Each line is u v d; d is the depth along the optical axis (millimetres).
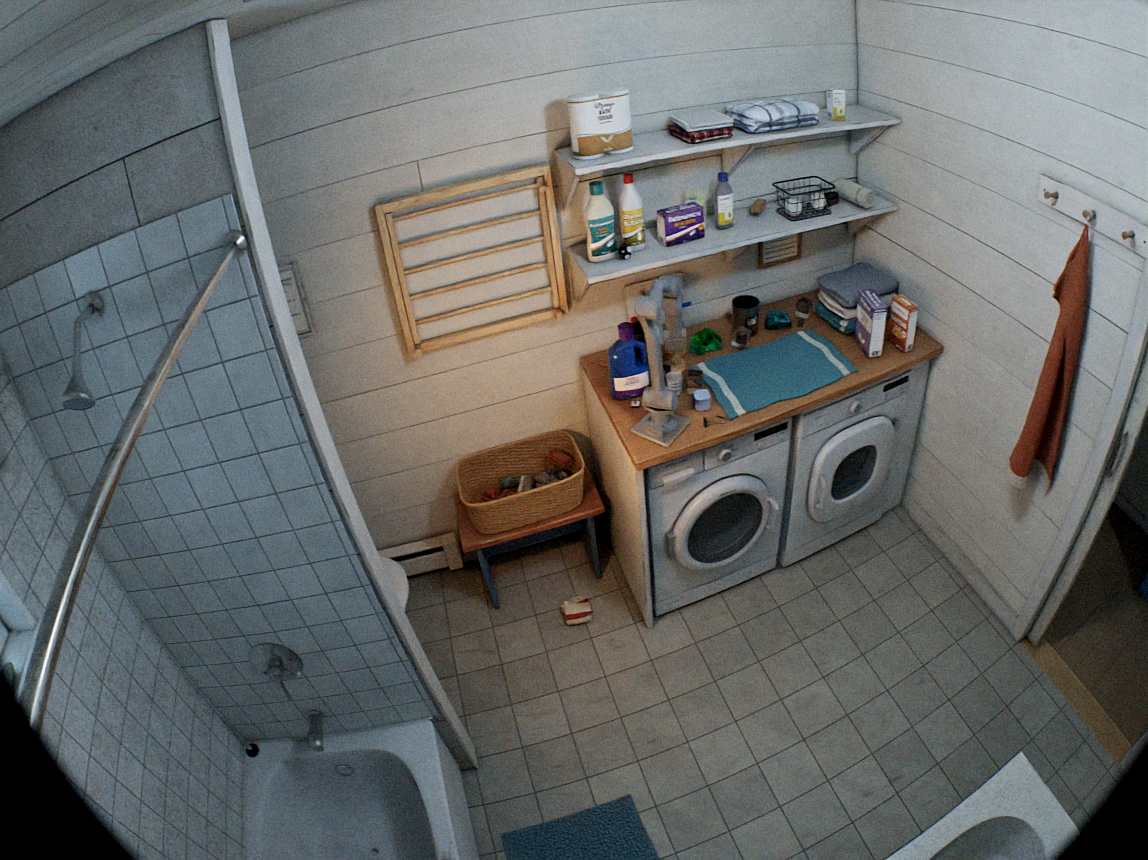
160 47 848
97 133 853
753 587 2571
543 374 2623
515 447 2668
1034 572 1877
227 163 980
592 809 1765
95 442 1056
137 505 1147
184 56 874
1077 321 1523
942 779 1558
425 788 1494
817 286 2899
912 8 2048
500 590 2725
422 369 2444
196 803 1094
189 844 947
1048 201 1624
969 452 2262
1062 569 1744
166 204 961
